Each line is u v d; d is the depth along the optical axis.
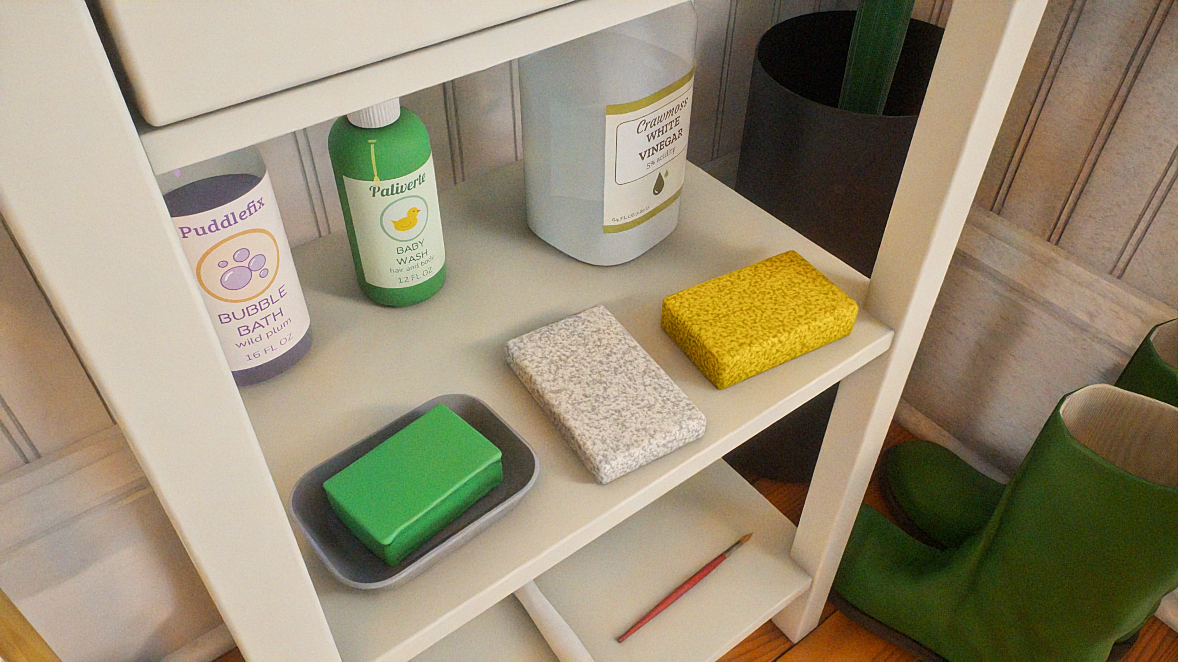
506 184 0.725
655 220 0.644
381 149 0.529
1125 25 0.746
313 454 0.521
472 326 0.601
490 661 0.753
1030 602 0.724
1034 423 0.961
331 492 0.459
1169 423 0.651
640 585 0.805
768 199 0.811
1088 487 0.629
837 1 0.967
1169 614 0.908
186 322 0.255
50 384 0.654
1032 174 0.867
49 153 0.208
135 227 0.230
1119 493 0.610
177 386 0.265
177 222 0.468
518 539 0.479
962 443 1.057
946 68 0.488
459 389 0.559
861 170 0.742
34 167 0.207
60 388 0.660
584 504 0.495
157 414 0.266
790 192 0.786
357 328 0.599
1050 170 0.851
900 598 0.859
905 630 0.871
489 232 0.678
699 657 0.756
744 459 1.037
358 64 0.246
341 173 0.543
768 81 0.757
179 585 0.819
